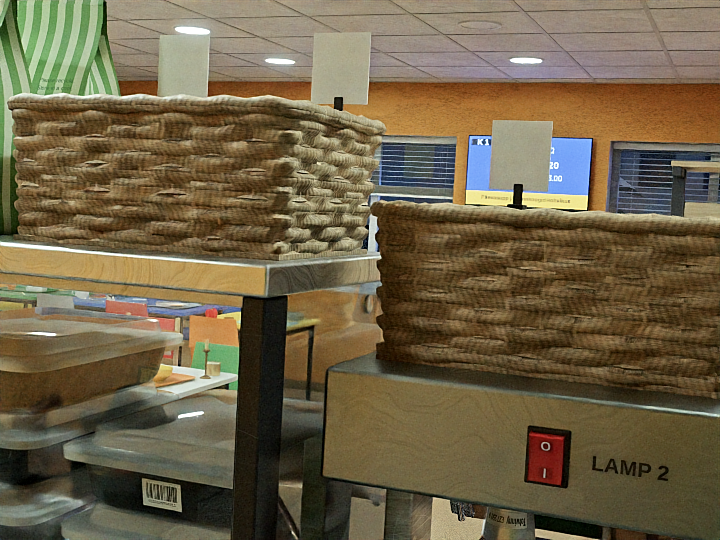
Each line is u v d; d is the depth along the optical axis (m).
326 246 0.735
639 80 7.066
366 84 0.813
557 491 0.602
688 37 5.307
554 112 7.439
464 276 0.673
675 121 7.119
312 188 0.695
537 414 0.605
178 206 0.681
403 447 0.639
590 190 7.364
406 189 8.053
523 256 0.654
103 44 0.872
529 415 0.607
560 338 0.652
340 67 0.821
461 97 7.703
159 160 0.685
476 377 0.648
